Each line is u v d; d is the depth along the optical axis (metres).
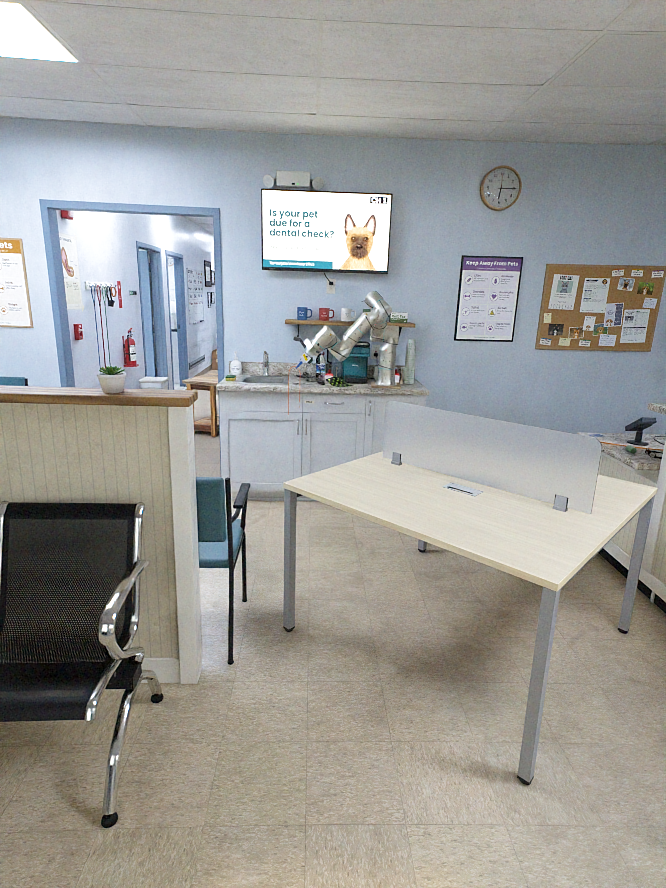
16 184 3.942
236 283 4.166
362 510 2.082
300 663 2.333
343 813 1.679
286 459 3.977
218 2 2.201
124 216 5.850
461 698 2.163
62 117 3.770
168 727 1.981
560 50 2.536
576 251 4.189
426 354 4.360
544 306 4.270
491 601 2.856
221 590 2.879
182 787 1.750
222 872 1.507
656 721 2.093
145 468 1.968
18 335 4.219
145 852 1.555
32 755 1.860
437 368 4.394
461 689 2.212
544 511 2.131
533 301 4.278
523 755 1.779
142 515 1.893
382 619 2.664
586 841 1.628
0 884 1.475
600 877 1.533
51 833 1.605
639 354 4.419
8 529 1.868
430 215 4.083
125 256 5.891
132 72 2.933
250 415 3.872
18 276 4.090
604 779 1.834
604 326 4.326
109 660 1.705
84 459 1.952
